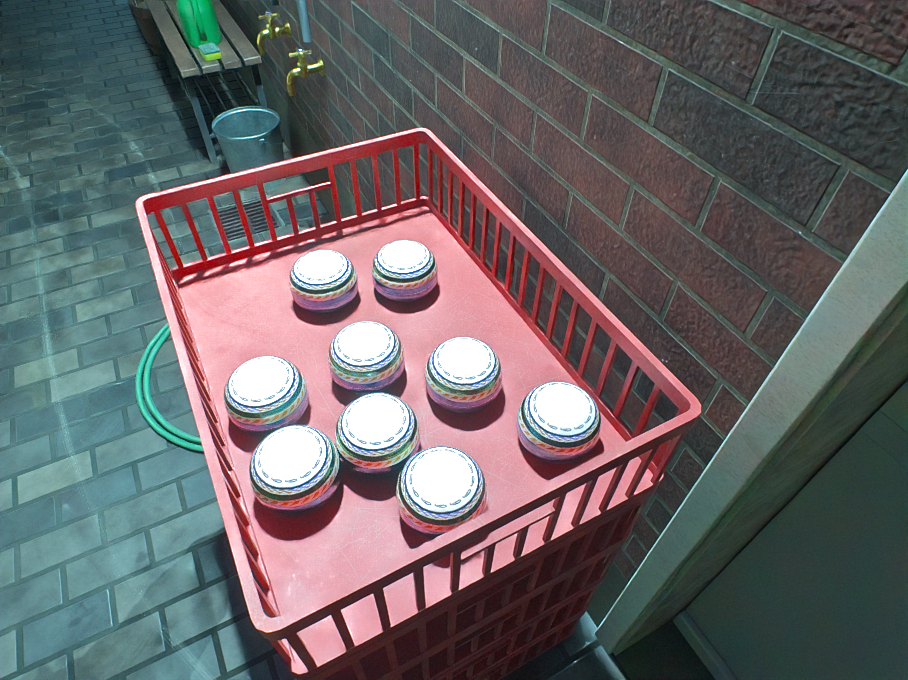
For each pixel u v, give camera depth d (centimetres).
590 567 96.6
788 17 49.8
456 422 87.8
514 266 110.9
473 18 94.0
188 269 108.7
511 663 129.8
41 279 214.9
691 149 63.9
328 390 91.6
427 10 106.9
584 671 130.2
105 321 200.9
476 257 111.1
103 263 221.3
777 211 57.1
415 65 119.6
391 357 87.3
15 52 349.3
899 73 43.9
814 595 95.0
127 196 250.9
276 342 98.3
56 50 351.9
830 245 53.4
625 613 116.3
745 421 68.6
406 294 101.4
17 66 336.3
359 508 78.3
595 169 79.6
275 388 81.9
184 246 228.6
